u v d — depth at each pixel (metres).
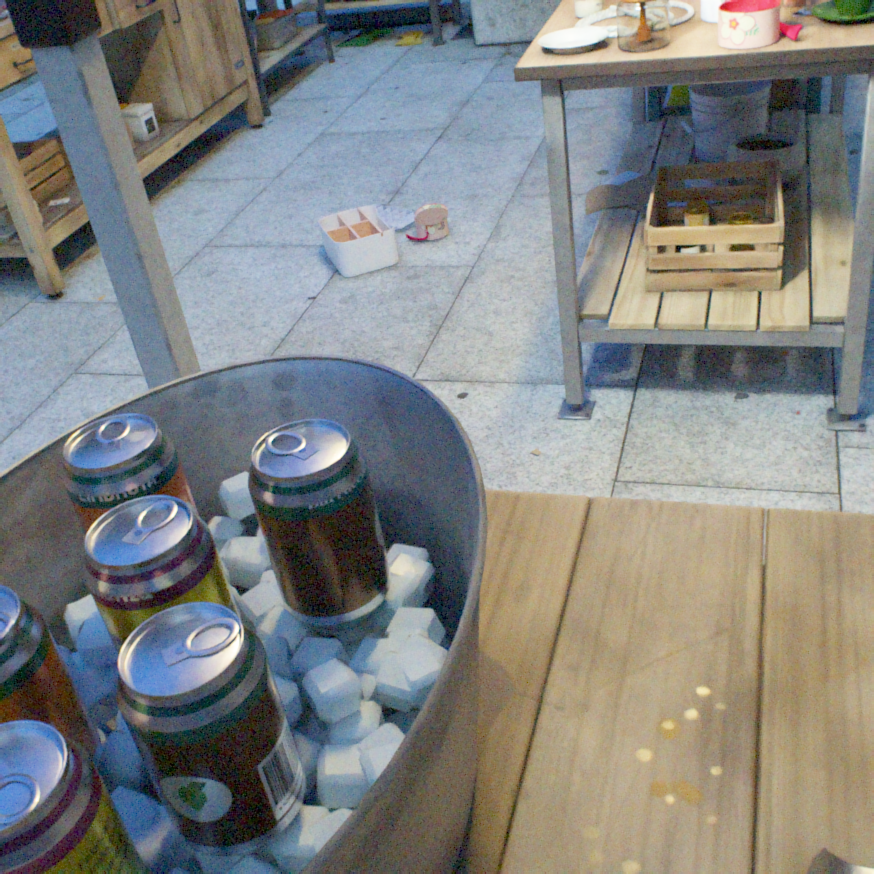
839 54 1.830
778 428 2.338
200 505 0.745
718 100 2.893
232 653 0.439
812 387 2.453
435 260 3.346
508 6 5.354
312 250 3.555
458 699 0.502
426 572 0.642
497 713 0.661
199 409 0.721
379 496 0.735
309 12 6.400
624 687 0.664
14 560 0.652
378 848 0.437
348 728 0.542
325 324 3.079
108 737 0.561
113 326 3.276
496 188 3.793
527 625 0.721
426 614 0.603
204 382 0.718
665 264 2.364
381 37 6.012
